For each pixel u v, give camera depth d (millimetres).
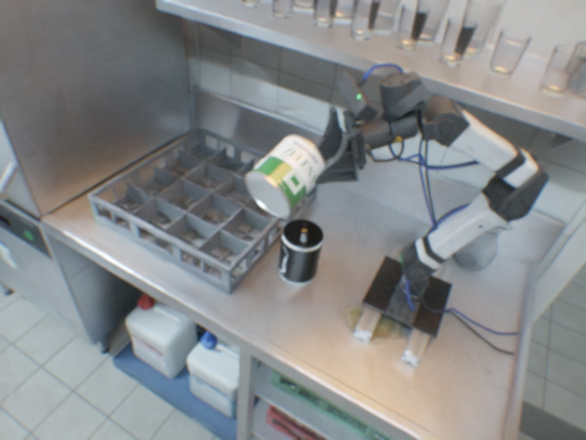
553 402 1868
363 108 646
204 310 1010
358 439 1170
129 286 1717
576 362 2045
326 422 1197
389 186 1367
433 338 1034
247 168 1411
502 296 1164
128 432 1587
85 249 1140
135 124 1381
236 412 1595
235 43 1347
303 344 982
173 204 1309
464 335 1050
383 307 1031
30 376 1705
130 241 1170
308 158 748
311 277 1117
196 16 1080
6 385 1664
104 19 1118
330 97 1334
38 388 1671
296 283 1112
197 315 1017
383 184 1374
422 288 1020
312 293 1101
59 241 1290
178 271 1108
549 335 2156
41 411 1605
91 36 1104
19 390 1655
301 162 740
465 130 723
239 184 1361
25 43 959
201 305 1020
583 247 1175
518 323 1097
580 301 2362
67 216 1218
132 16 1195
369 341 1008
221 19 1048
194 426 1631
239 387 1176
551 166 1114
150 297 1643
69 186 1242
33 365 1740
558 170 1110
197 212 1237
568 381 1959
